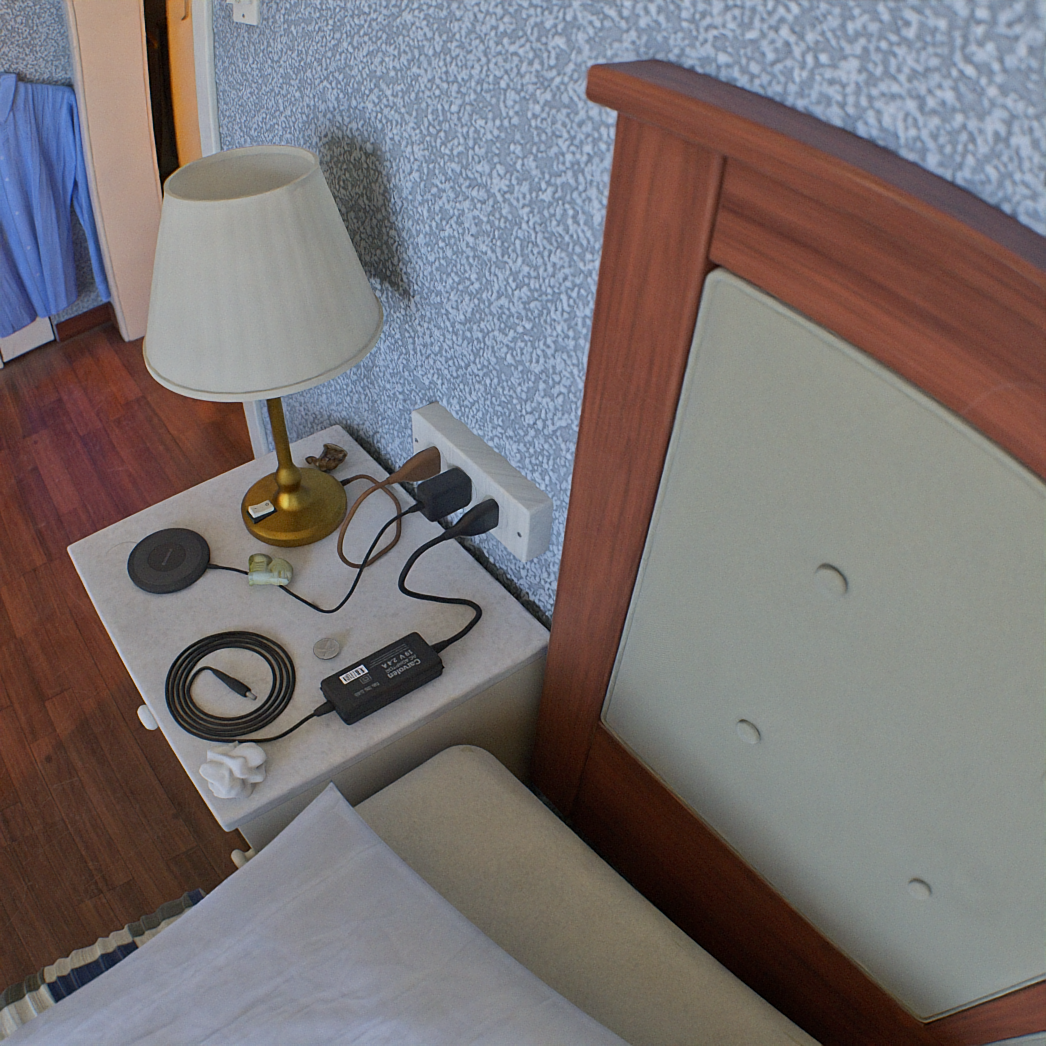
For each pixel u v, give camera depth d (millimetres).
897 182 303
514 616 855
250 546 902
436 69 574
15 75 1484
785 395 428
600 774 852
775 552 489
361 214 779
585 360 618
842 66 329
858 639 465
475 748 787
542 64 490
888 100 322
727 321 437
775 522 477
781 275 392
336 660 808
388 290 812
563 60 475
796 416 428
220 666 794
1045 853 390
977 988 486
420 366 832
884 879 534
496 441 782
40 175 1704
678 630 609
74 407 1944
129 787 1277
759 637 538
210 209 586
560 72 483
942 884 481
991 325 309
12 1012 525
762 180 369
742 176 377
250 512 899
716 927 808
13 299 1909
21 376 2037
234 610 842
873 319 360
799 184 335
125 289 2022
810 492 444
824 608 477
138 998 457
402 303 799
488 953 536
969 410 340
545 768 961
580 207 539
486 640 833
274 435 844
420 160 656
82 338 2157
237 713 760
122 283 2003
